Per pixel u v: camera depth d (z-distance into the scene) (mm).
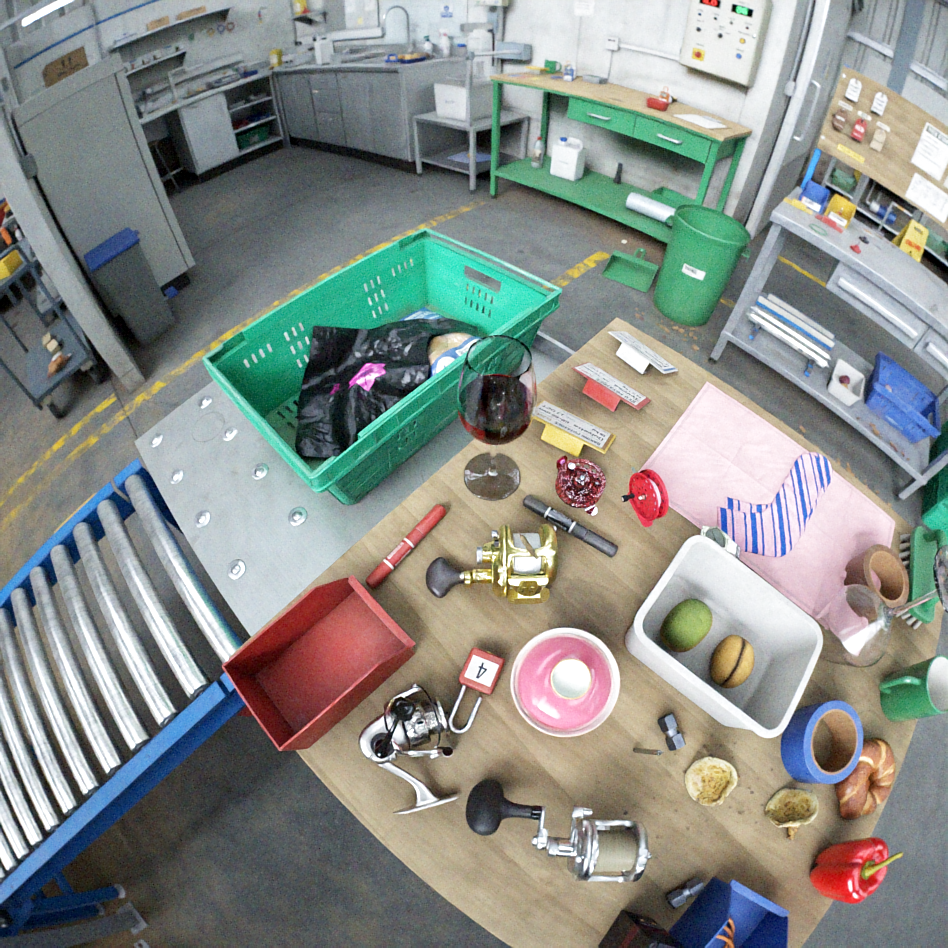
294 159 3484
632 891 328
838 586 508
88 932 430
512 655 481
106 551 1346
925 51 1606
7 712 502
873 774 347
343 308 907
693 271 1779
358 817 377
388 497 804
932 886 554
